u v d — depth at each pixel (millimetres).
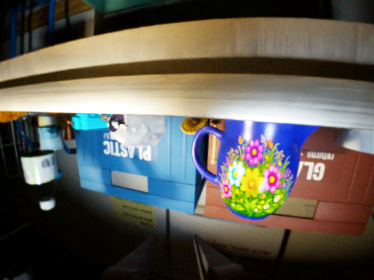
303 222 347
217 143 376
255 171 158
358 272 639
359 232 311
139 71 151
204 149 502
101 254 1111
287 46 115
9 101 174
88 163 493
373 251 605
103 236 1059
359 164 294
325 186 322
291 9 558
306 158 325
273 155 154
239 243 775
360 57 101
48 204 325
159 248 935
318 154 316
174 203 431
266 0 576
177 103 115
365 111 84
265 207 168
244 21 120
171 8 681
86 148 484
